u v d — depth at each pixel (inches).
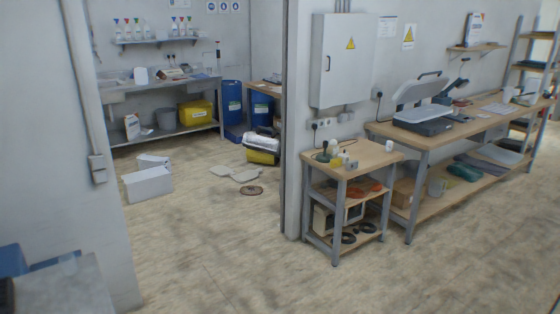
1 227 63.48
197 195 138.86
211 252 107.24
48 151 63.86
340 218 94.49
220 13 193.85
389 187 103.68
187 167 162.27
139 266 101.18
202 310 86.80
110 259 78.47
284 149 103.42
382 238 111.36
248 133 162.99
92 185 70.63
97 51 165.84
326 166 92.02
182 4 180.60
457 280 96.16
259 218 124.31
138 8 169.57
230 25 199.81
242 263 102.79
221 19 195.54
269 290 93.11
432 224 120.95
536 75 198.09
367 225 111.67
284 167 105.91
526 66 156.22
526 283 94.66
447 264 102.20
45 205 66.70
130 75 177.76
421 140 98.72
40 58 58.28
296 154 100.45
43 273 49.45
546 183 148.56
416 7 108.40
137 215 125.55
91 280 48.39
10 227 64.37
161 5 175.11
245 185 146.60
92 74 63.75
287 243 111.45
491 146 160.31
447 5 117.12
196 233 116.04
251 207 130.95
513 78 166.55
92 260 52.20
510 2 140.86
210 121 192.94
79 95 63.70
